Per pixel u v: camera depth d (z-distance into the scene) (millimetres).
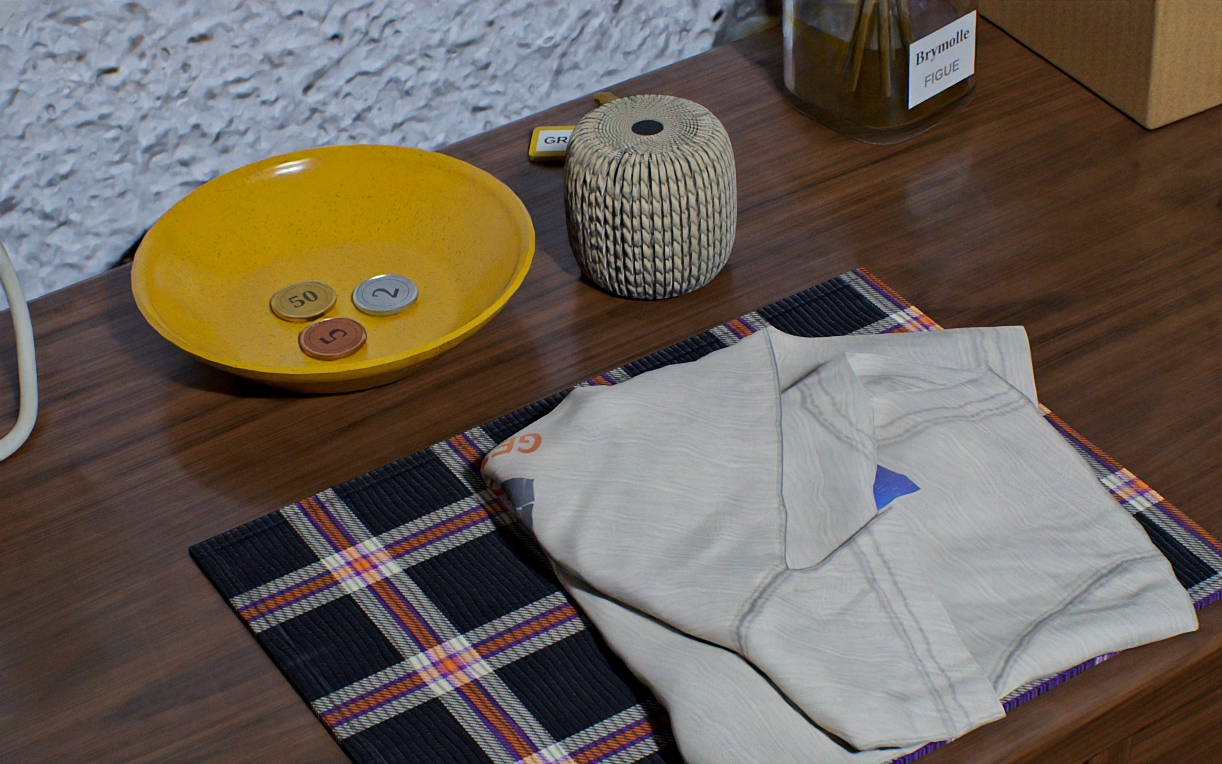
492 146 1051
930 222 989
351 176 994
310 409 915
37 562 855
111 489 884
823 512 819
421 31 1043
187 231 967
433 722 779
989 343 894
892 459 847
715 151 929
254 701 796
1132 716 787
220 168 1024
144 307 914
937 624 783
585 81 1104
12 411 924
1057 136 1034
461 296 954
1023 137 1035
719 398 858
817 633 774
